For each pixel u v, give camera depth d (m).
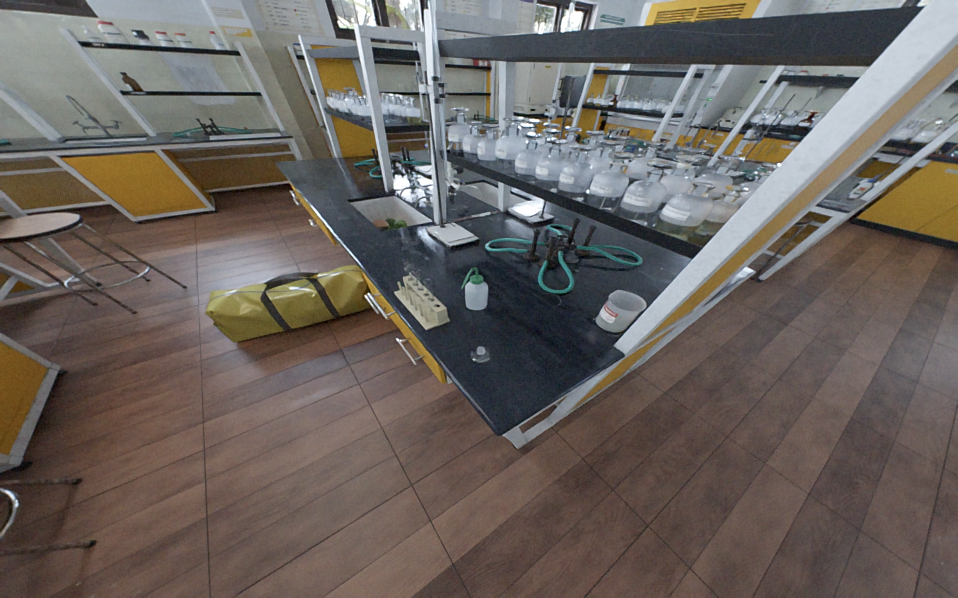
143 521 0.953
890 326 1.897
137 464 1.085
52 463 1.077
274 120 2.882
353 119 1.520
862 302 2.100
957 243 2.848
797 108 3.600
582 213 0.654
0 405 1.065
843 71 3.212
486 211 1.402
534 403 0.593
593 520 1.003
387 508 1.007
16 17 1.999
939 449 1.252
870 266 2.537
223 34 2.378
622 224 0.585
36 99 2.265
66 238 2.380
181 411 1.254
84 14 2.167
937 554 0.966
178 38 2.198
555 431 1.250
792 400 1.419
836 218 1.679
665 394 1.418
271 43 2.698
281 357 1.505
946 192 2.720
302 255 2.312
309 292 1.556
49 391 1.260
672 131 4.130
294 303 1.523
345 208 1.363
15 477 1.037
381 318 1.768
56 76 2.239
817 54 0.321
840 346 1.731
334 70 1.752
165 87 2.555
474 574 0.883
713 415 1.338
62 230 1.376
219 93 2.475
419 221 1.458
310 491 1.038
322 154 3.562
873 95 0.292
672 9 3.481
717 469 1.152
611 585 0.876
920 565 0.943
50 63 2.187
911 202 2.898
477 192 1.862
